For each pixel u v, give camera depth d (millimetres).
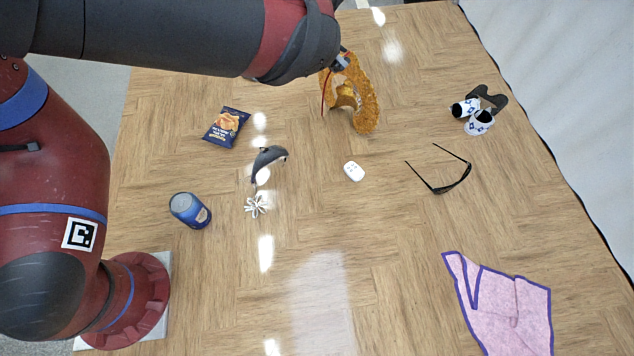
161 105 919
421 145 837
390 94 929
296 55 255
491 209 744
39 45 154
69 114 394
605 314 629
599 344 603
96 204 398
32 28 141
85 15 149
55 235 339
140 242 715
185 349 608
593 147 699
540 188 770
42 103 350
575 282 660
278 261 690
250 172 802
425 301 645
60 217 349
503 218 733
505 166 802
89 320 455
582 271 671
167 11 170
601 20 649
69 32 152
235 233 723
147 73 985
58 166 374
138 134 867
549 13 766
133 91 948
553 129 805
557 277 666
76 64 2109
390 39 1051
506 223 726
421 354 599
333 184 782
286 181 788
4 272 311
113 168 814
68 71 2077
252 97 930
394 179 787
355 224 730
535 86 840
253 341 613
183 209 628
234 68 232
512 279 661
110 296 491
